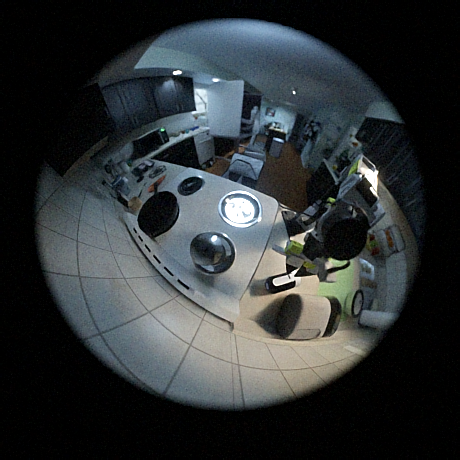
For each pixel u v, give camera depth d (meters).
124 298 0.071
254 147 1.904
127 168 0.697
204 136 1.605
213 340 0.098
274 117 3.542
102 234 0.136
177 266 0.292
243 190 0.539
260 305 0.253
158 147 0.977
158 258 0.253
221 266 0.350
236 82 0.568
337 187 0.193
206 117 1.701
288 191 1.846
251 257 0.355
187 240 0.381
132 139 0.778
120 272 0.114
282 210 0.477
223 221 0.434
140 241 0.274
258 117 1.282
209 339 0.097
